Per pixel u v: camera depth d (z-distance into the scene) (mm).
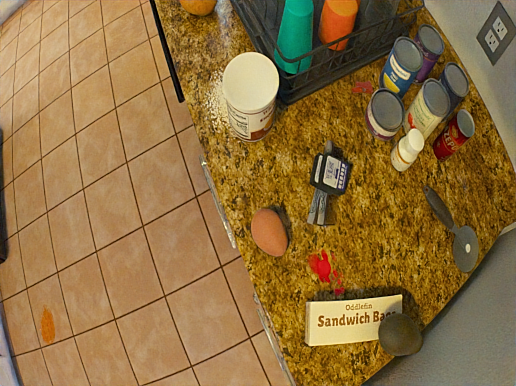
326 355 491
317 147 628
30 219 1444
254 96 538
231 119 597
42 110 1700
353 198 593
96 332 1265
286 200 591
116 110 1696
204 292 1373
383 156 623
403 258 550
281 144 630
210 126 642
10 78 1810
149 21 1926
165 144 1624
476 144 609
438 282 528
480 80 558
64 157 1588
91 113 1688
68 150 1604
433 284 528
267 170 611
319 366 484
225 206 586
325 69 689
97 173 1560
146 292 1360
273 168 613
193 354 1267
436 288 524
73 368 1174
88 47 1867
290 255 556
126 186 1540
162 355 1255
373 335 455
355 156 623
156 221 1483
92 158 1590
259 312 647
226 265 1420
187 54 704
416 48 590
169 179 1559
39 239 1408
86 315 1291
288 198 593
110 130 1650
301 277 542
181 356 1260
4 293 1258
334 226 574
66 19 1983
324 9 625
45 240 1410
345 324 464
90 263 1389
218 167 612
